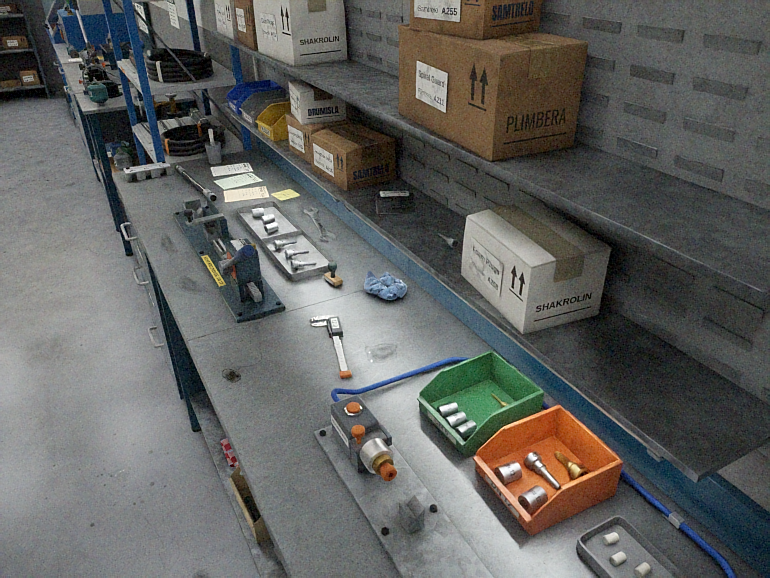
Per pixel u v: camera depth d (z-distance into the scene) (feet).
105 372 8.895
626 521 2.978
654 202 2.415
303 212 6.465
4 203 14.531
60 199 14.699
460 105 2.998
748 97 2.314
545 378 3.870
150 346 9.434
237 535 6.464
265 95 6.556
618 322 3.083
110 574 6.102
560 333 3.008
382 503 3.140
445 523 3.029
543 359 2.867
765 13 2.186
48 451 7.560
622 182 2.607
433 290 4.898
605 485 3.107
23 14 22.105
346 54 5.111
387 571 2.845
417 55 3.268
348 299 4.933
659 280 2.901
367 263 5.458
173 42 11.955
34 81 23.294
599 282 3.033
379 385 3.932
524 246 2.966
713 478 2.918
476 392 3.904
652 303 2.975
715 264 1.971
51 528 6.585
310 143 5.113
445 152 4.259
